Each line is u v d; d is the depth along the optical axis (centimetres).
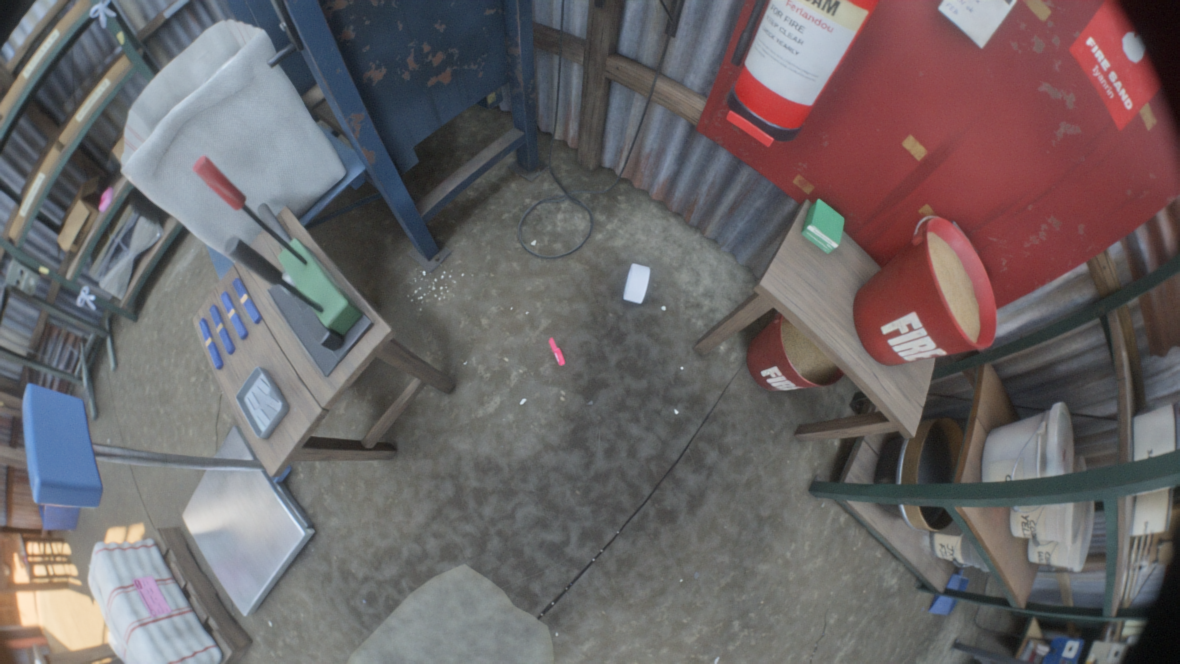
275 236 40.0
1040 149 18.3
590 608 82.7
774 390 100.7
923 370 59.0
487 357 103.0
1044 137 16.3
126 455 32.1
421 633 77.5
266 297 53.6
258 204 54.8
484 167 101.1
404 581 82.4
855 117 47.1
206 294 105.8
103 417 82.9
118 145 55.3
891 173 49.1
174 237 104.6
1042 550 27.4
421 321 105.5
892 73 34.8
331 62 42.2
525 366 102.6
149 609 38.2
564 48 83.3
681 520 90.9
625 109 97.7
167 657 31.4
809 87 39.9
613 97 94.9
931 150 38.7
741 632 79.5
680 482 94.1
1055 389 36.4
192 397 92.9
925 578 69.1
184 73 42.6
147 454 38.0
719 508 91.9
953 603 72.4
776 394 102.3
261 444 45.9
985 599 45.0
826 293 63.1
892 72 34.6
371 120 58.6
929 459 68.5
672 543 88.9
